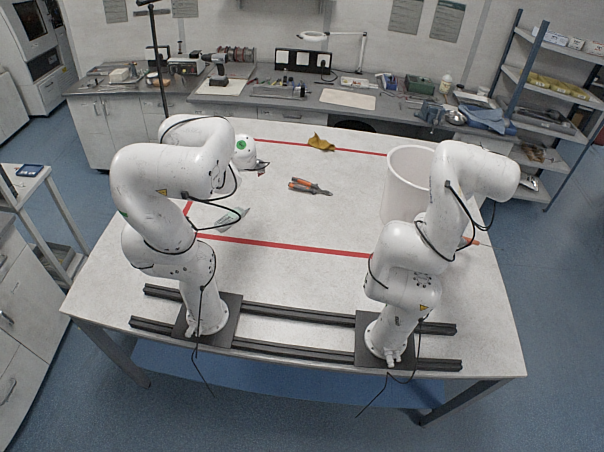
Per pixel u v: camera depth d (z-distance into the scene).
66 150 2.973
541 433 1.431
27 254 1.296
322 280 1.097
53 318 1.500
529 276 2.220
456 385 1.654
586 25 1.901
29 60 2.938
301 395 1.387
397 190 1.139
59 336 1.547
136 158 0.466
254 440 1.420
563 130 2.193
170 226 0.534
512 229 2.566
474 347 0.944
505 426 1.473
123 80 2.160
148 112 2.208
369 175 1.515
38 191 2.521
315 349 0.896
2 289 1.137
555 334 1.873
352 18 2.187
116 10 2.182
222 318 0.925
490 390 1.005
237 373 1.436
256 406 1.542
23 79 3.024
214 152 0.500
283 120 2.078
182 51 2.454
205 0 2.149
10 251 1.181
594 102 1.988
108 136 2.378
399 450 1.411
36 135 3.183
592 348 1.789
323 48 2.374
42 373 1.382
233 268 1.106
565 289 2.141
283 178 1.457
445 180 0.573
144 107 2.180
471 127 1.976
